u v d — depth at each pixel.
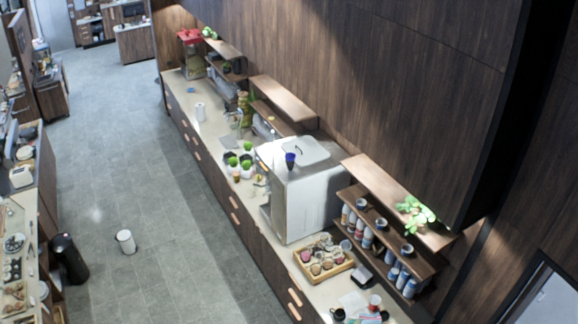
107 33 10.346
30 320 2.557
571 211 1.508
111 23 10.244
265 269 3.911
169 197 5.188
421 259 2.468
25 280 2.879
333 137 3.381
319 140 3.360
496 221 1.986
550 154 1.560
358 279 2.976
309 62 2.658
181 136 6.430
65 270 3.714
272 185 3.121
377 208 2.875
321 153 3.178
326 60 2.458
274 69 3.201
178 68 6.539
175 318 3.684
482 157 1.560
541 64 1.383
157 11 5.792
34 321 2.535
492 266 2.084
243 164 4.041
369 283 3.034
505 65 1.314
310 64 2.654
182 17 6.072
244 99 4.735
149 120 6.864
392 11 1.783
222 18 3.984
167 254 4.376
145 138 6.375
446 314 2.593
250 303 3.881
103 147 6.149
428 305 2.774
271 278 3.810
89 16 10.173
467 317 2.384
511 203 1.858
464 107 1.576
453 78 1.582
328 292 2.967
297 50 2.757
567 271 1.579
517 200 1.815
